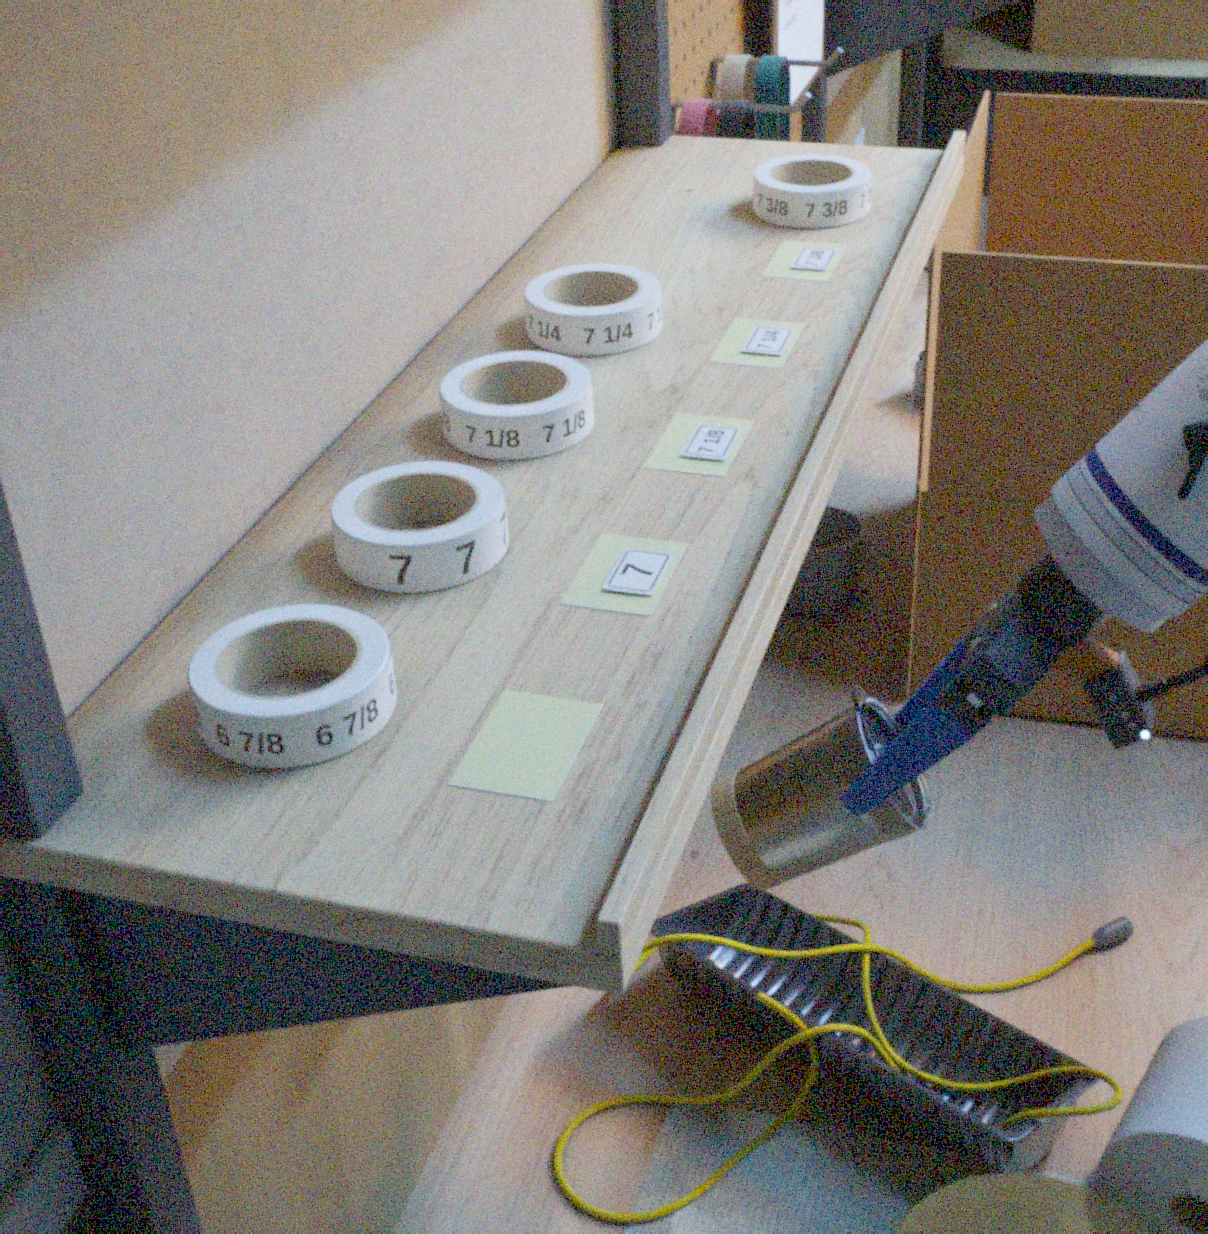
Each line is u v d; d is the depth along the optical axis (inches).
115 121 25.50
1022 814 54.70
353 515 29.01
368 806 23.85
